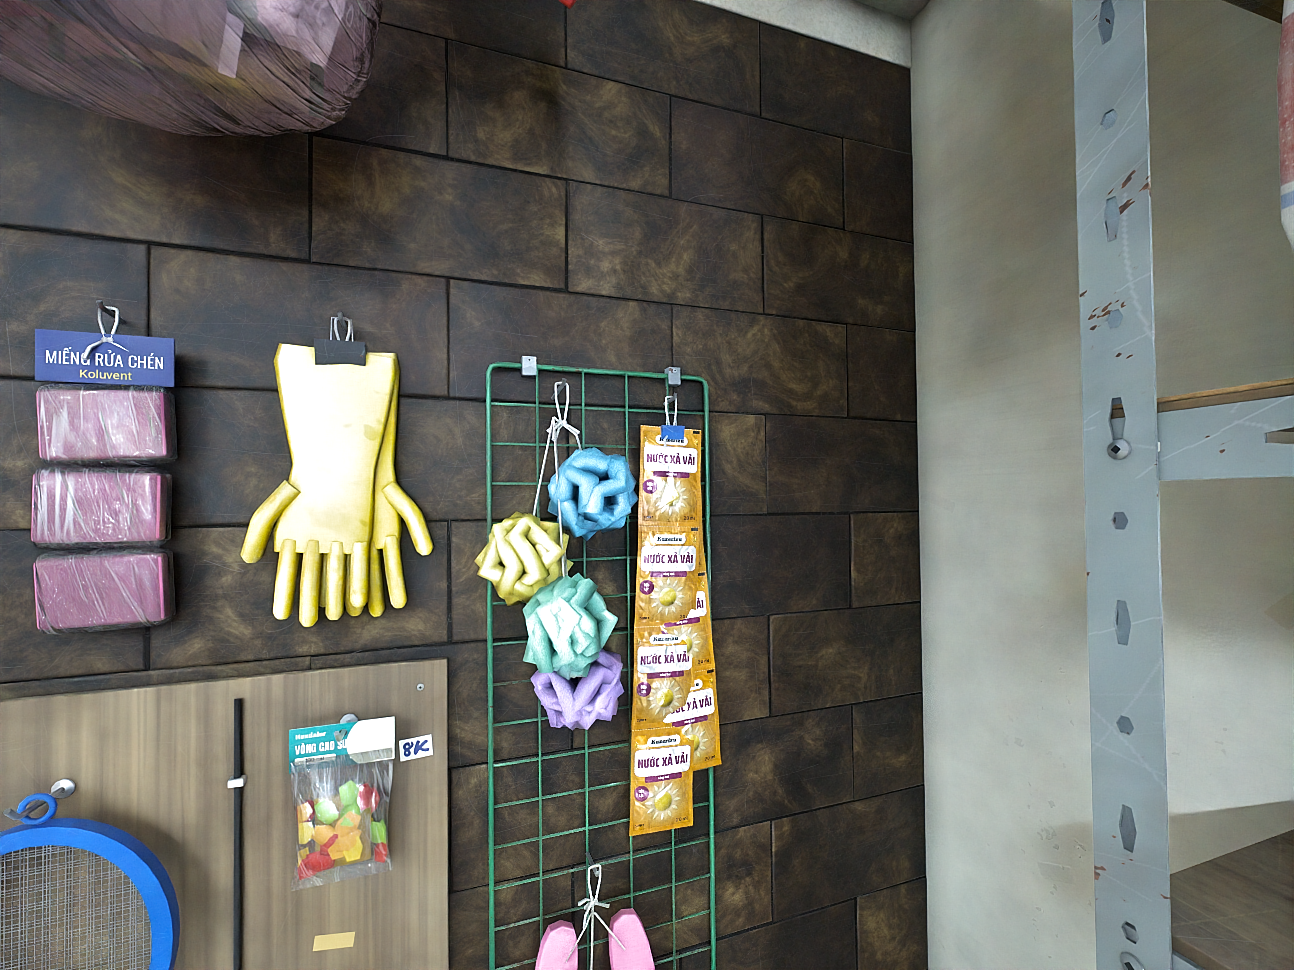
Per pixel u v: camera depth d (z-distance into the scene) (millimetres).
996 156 813
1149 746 319
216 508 618
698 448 768
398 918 649
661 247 801
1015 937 791
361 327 670
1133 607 326
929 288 927
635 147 791
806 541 873
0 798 537
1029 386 769
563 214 756
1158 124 628
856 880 890
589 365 762
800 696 862
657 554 740
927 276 931
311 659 646
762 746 839
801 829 859
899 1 923
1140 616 323
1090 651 348
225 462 622
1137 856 325
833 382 895
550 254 749
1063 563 727
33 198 572
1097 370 344
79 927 525
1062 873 730
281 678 616
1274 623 542
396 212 686
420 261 694
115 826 565
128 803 569
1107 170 338
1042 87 750
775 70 871
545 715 733
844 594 894
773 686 847
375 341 675
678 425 804
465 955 694
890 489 930
